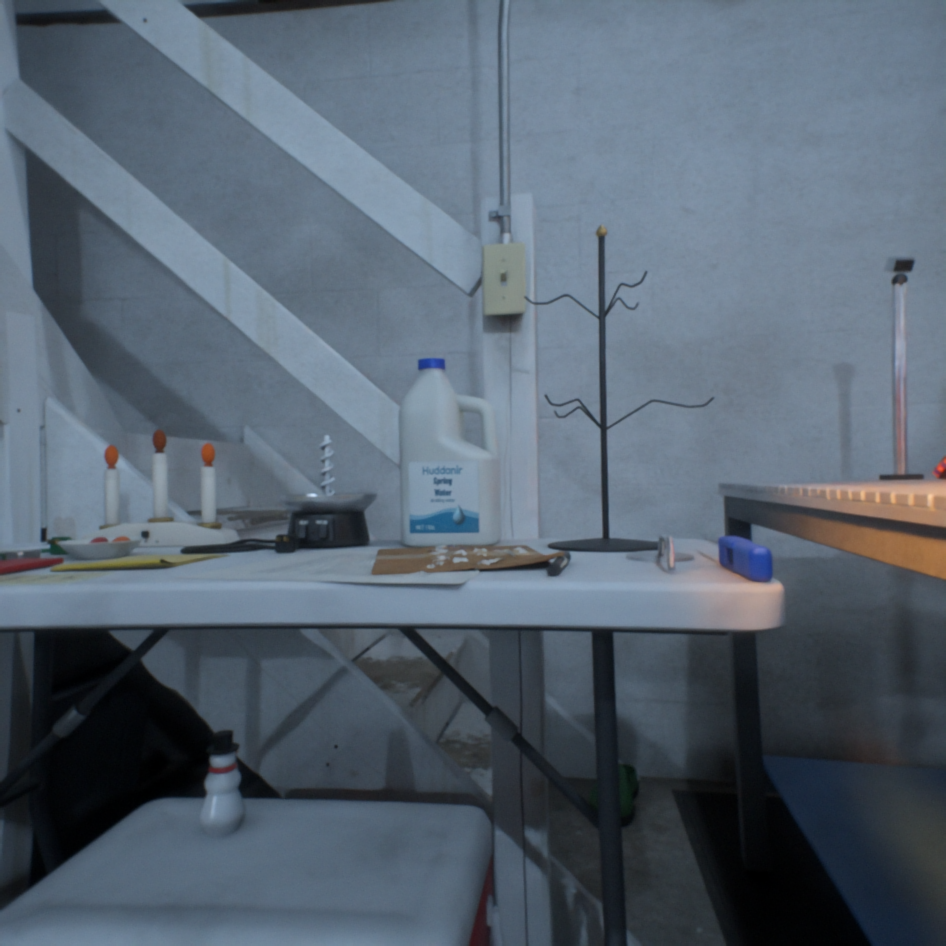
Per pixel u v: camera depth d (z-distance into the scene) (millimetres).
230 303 1482
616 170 2323
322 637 1534
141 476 1586
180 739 2526
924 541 754
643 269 2308
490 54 2384
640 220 2311
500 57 1349
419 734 1482
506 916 1360
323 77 2465
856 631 2215
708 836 1930
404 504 1223
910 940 1130
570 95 2346
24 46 2615
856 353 2218
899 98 2211
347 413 1445
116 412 2570
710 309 2278
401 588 812
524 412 1359
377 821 1174
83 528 1589
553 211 2352
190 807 1247
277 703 1523
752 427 2258
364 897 975
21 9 2615
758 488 1388
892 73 2214
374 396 1437
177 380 2538
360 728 1497
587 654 2326
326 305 2461
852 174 2226
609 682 919
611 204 2325
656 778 2285
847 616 2218
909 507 759
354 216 2448
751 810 1747
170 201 2543
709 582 778
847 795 1586
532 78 2363
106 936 935
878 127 2218
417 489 1208
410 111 2421
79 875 1065
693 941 1533
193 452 2112
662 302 2299
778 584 777
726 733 2266
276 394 2486
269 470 2443
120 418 2567
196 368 2529
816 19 2245
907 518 763
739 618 759
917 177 2202
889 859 1344
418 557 1014
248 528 1968
